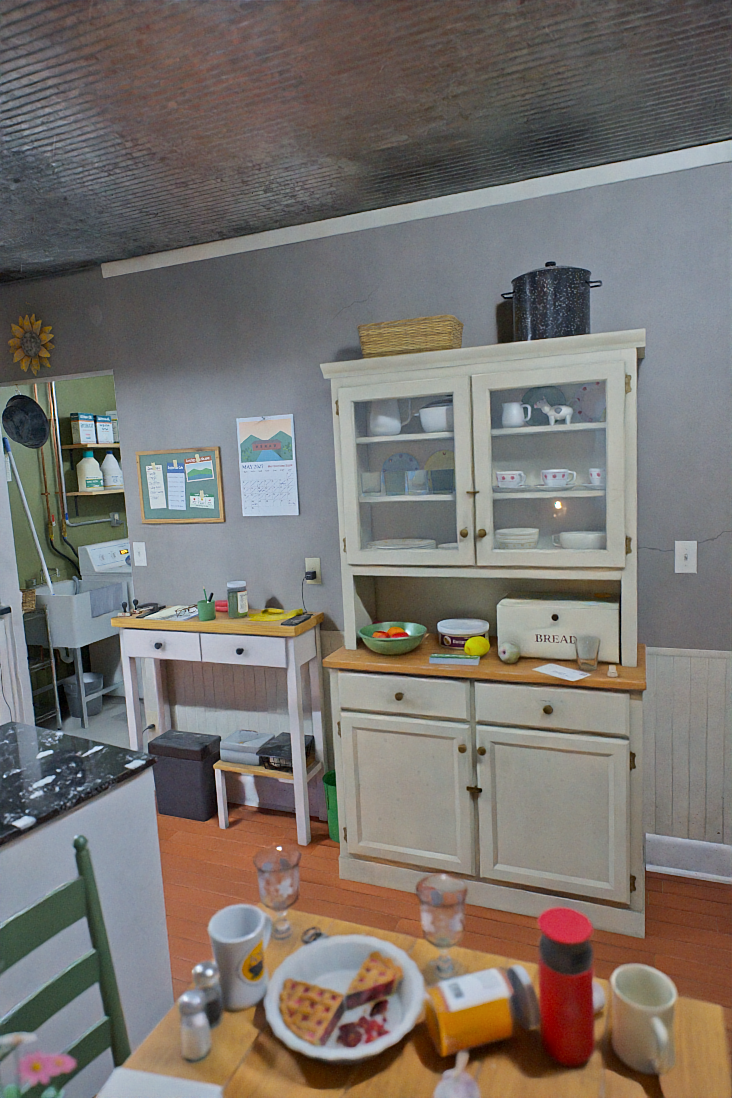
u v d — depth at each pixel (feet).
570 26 5.167
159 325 10.238
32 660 14.044
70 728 14.352
